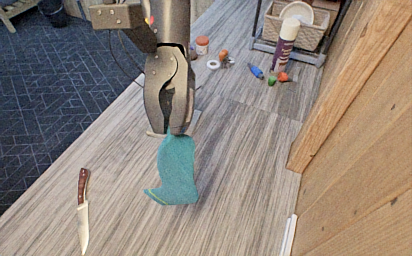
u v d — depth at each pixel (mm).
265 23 1014
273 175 679
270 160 711
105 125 783
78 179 644
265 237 574
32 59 2473
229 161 706
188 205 620
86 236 565
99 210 607
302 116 840
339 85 451
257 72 949
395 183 240
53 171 674
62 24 2855
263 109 858
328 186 435
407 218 206
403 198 221
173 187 474
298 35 994
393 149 265
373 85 392
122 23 240
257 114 828
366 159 322
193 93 398
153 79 345
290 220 583
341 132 471
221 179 668
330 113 504
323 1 1081
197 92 893
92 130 769
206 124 795
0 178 1623
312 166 606
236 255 548
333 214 366
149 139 751
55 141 1825
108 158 704
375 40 373
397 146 260
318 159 572
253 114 827
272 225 592
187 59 366
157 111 348
